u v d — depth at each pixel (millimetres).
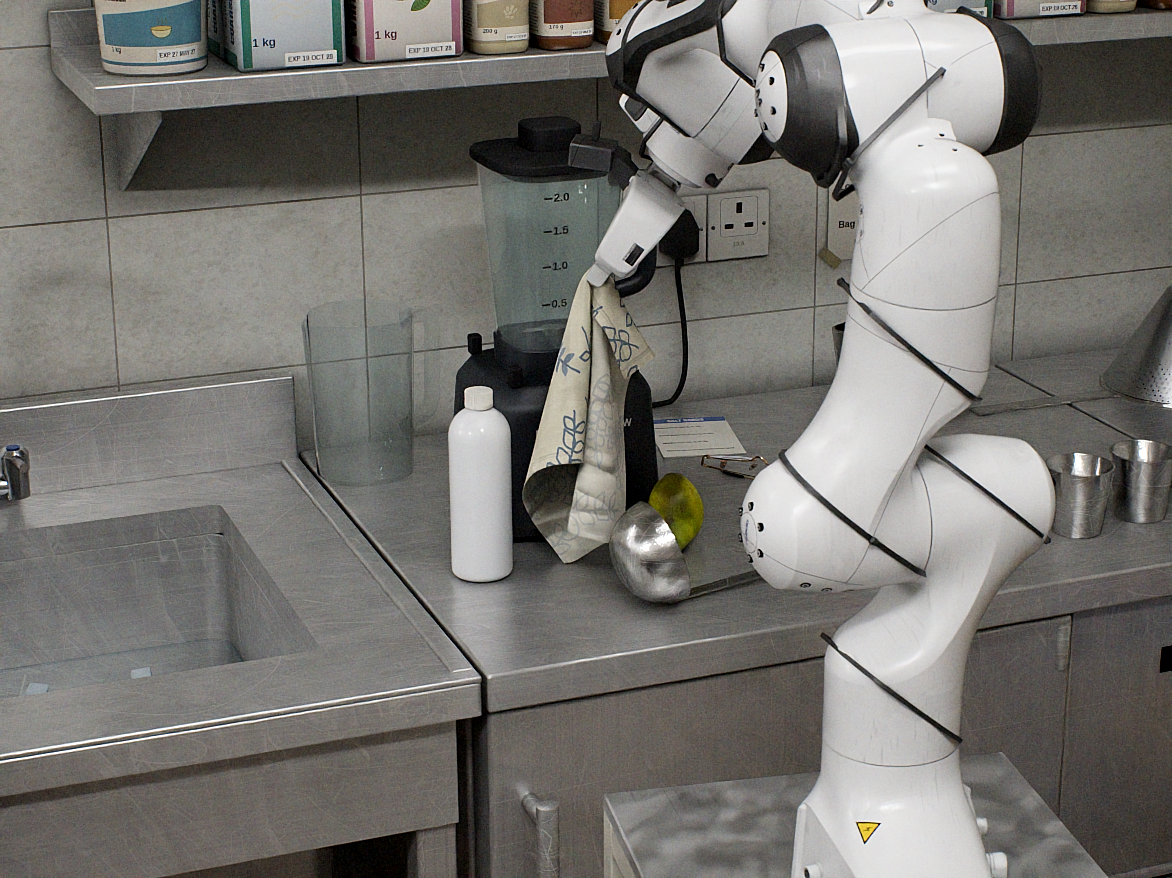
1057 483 2509
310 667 2235
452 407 2899
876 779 1851
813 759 2378
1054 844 2014
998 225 1711
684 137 2214
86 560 2626
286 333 2792
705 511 2614
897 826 1839
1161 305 2999
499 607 2357
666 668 2270
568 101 2835
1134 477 2545
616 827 2063
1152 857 2597
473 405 2371
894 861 1824
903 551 1785
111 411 2700
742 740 2340
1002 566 1825
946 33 1738
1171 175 3186
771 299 3017
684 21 1982
